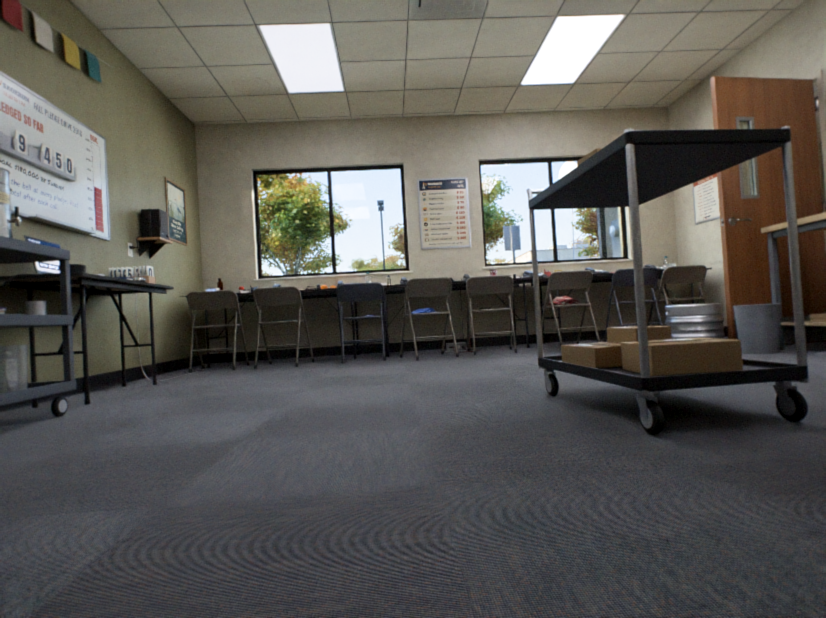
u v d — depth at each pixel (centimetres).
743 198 385.7
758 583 66.5
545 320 595.2
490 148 596.6
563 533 84.8
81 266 274.4
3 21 290.4
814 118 399.2
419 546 83.1
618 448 133.7
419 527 90.6
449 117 595.1
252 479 125.1
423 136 593.1
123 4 361.6
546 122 600.6
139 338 425.6
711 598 63.8
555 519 90.7
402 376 331.2
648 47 464.6
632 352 173.4
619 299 600.1
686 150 152.4
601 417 172.7
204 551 85.9
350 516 97.6
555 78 517.4
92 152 369.7
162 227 439.7
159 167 482.4
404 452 142.2
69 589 75.6
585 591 67.0
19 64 301.4
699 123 549.4
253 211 583.5
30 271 300.7
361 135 589.6
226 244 579.4
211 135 581.3
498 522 90.8
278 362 525.8
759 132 148.8
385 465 130.5
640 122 606.1
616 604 63.7
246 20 388.8
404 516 96.1
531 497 102.1
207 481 125.6
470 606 65.1
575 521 89.3
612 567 72.8
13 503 117.3
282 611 66.5
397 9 385.9
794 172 394.5
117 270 364.6
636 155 154.6
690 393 208.4
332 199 595.8
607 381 163.7
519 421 173.9
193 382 370.8
